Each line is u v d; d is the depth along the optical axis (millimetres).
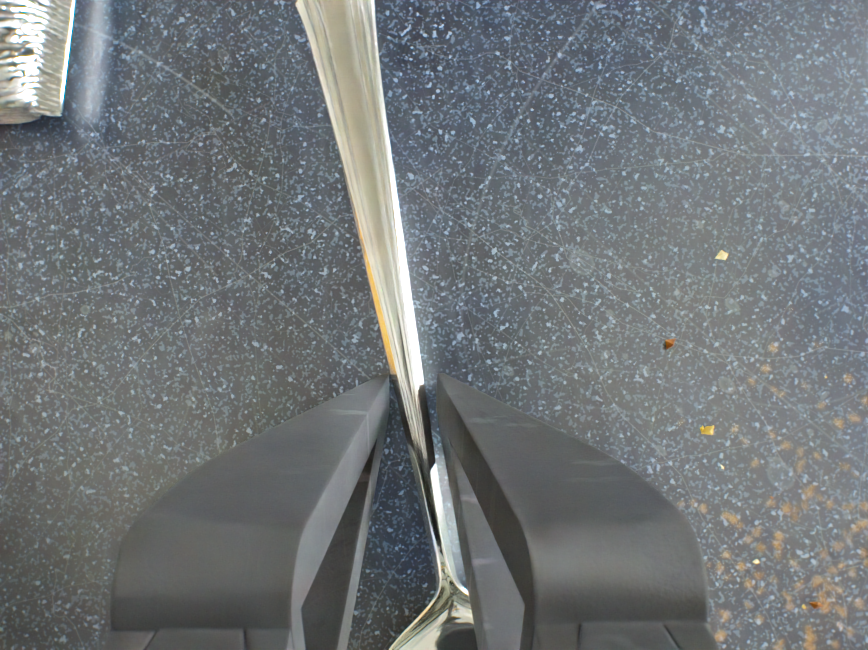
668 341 148
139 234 156
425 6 156
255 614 68
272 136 156
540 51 154
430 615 144
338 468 90
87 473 154
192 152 157
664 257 150
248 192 156
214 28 158
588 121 152
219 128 157
